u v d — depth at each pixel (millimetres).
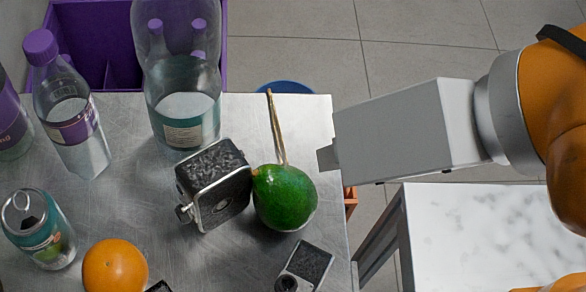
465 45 2003
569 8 2235
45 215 483
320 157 419
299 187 566
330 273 606
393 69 1893
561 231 684
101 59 1210
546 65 253
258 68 1826
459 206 688
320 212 644
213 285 584
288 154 679
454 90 287
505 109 269
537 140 260
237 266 599
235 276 592
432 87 282
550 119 249
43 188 616
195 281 584
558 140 235
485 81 298
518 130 266
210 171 523
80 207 611
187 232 612
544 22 2150
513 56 278
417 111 291
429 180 1677
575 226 228
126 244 571
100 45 1166
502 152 291
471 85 301
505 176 1718
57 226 502
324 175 670
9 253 569
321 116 714
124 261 550
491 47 2018
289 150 683
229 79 1789
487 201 696
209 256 601
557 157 232
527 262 656
